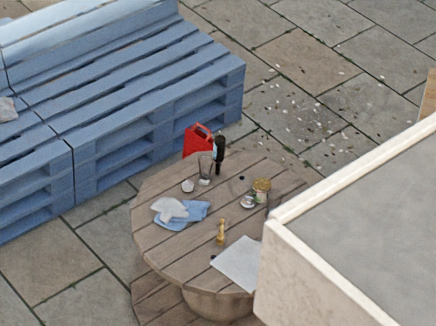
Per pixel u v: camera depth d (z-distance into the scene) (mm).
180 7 6707
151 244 4290
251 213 4439
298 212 1392
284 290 1386
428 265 1316
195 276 4157
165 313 4634
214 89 5531
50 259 4941
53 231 5090
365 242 1348
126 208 5222
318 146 5614
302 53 6307
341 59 6259
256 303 1467
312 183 5378
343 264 1317
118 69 5508
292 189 4561
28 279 4840
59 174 5002
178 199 4505
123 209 5216
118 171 5413
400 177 1448
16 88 5336
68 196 5144
